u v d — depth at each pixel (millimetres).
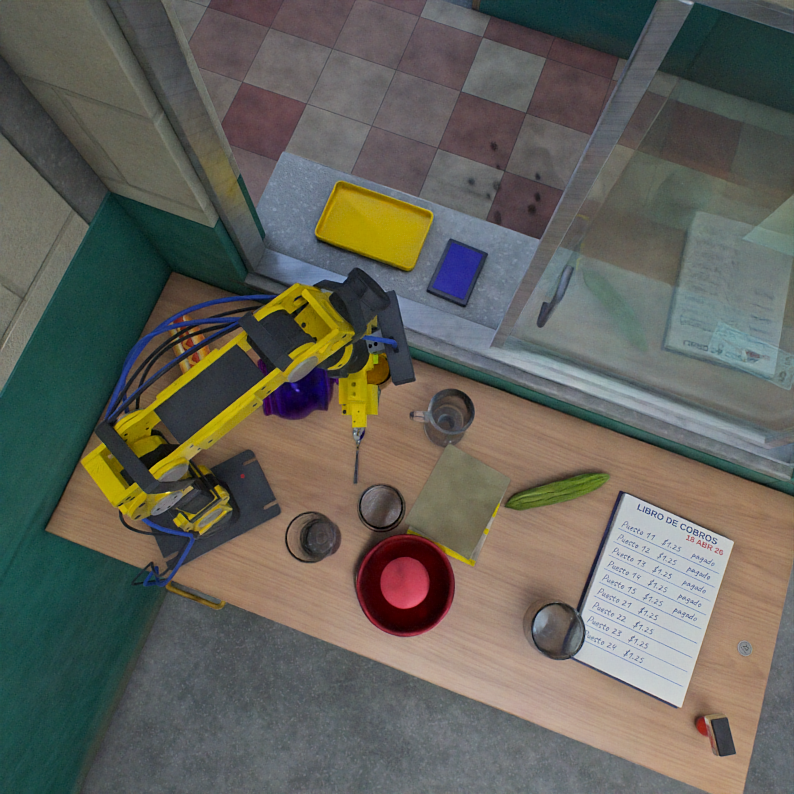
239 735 1850
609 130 524
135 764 1828
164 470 687
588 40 2381
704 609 1099
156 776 1822
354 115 2325
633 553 1118
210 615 1923
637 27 2257
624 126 514
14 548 1065
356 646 1095
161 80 679
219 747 1842
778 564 1141
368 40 2399
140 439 764
